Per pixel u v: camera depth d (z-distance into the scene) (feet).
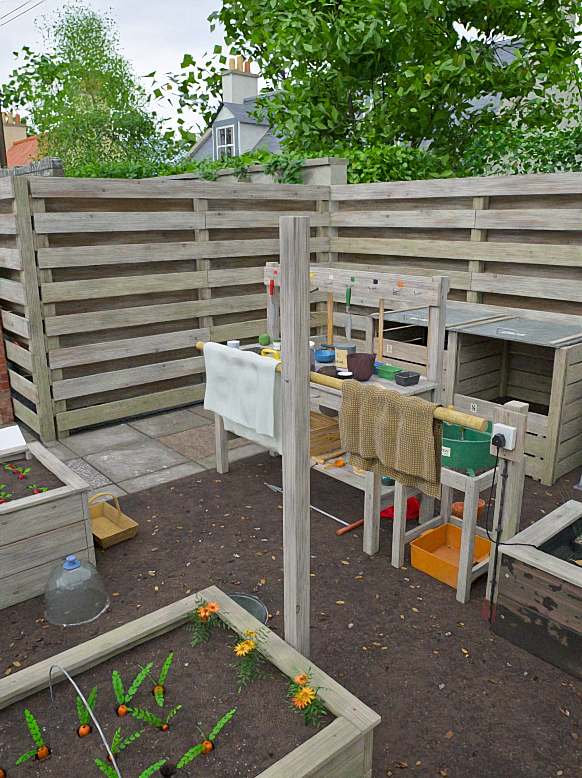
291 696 5.482
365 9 26.419
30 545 9.045
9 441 14.331
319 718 5.226
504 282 16.221
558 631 7.590
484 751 6.491
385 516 11.687
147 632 6.102
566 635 7.511
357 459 5.098
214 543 10.844
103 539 10.457
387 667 7.758
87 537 9.644
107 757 4.845
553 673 7.615
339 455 11.969
